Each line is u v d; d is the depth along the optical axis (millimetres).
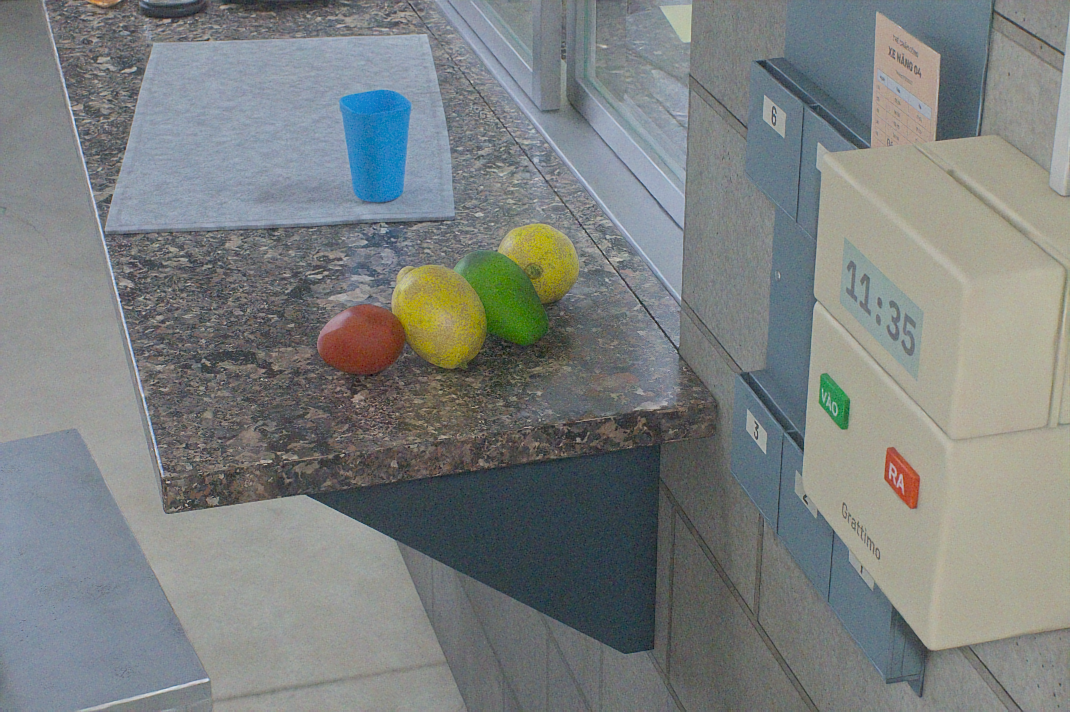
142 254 1969
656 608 1955
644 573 1931
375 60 2464
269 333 1817
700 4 1633
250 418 1678
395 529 1833
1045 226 1059
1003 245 1037
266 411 1688
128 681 1306
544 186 2123
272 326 1830
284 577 3210
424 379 1739
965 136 1215
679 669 1909
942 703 1355
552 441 1678
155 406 1696
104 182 2131
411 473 1653
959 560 1075
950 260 1021
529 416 1681
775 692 1664
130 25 2600
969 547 1073
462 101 2352
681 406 1699
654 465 1881
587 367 1759
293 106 2321
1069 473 1070
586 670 2238
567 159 2173
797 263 1493
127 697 1291
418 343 1732
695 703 1874
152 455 1654
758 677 1699
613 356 1778
